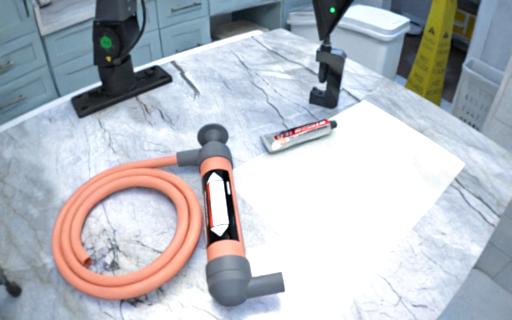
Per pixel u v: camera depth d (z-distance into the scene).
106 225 0.360
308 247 0.342
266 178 0.421
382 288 0.300
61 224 0.344
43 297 0.279
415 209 0.377
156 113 0.531
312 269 0.322
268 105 0.547
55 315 0.265
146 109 0.541
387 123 0.511
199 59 0.681
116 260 0.325
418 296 0.288
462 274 0.300
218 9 1.668
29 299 0.274
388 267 0.319
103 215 0.371
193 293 0.301
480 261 0.716
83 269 0.296
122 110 0.540
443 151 0.459
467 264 0.309
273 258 0.333
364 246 0.341
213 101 0.557
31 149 0.462
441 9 1.615
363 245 0.342
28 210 0.368
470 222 0.355
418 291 0.293
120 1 0.444
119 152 0.458
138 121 0.515
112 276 0.291
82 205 0.362
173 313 0.284
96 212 0.374
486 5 1.607
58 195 0.392
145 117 0.523
